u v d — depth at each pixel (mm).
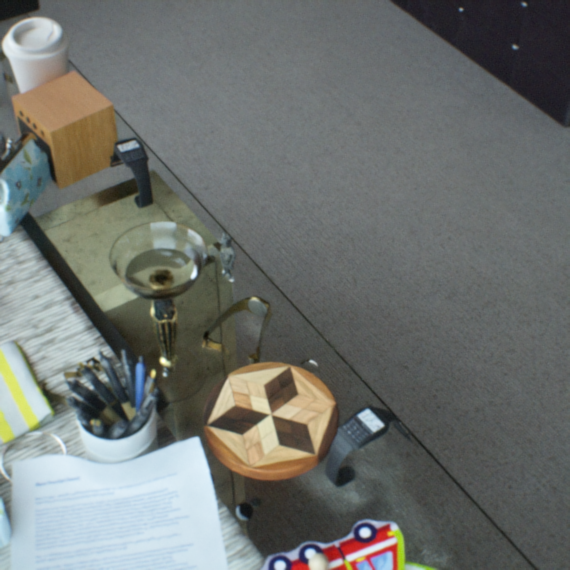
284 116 2797
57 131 1345
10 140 1301
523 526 1933
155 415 1054
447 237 2478
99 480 1069
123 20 3110
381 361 2205
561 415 2116
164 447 1116
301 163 2660
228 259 1273
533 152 2713
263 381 1164
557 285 2375
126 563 1018
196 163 2650
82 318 1243
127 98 2837
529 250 2454
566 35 2624
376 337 2252
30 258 1312
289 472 1086
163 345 1132
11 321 1237
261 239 2459
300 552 1020
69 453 1108
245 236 2465
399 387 2157
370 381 2166
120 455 1030
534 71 2774
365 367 2192
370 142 2727
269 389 1156
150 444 1054
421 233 2486
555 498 1977
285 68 2954
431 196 2581
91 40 3031
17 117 1406
